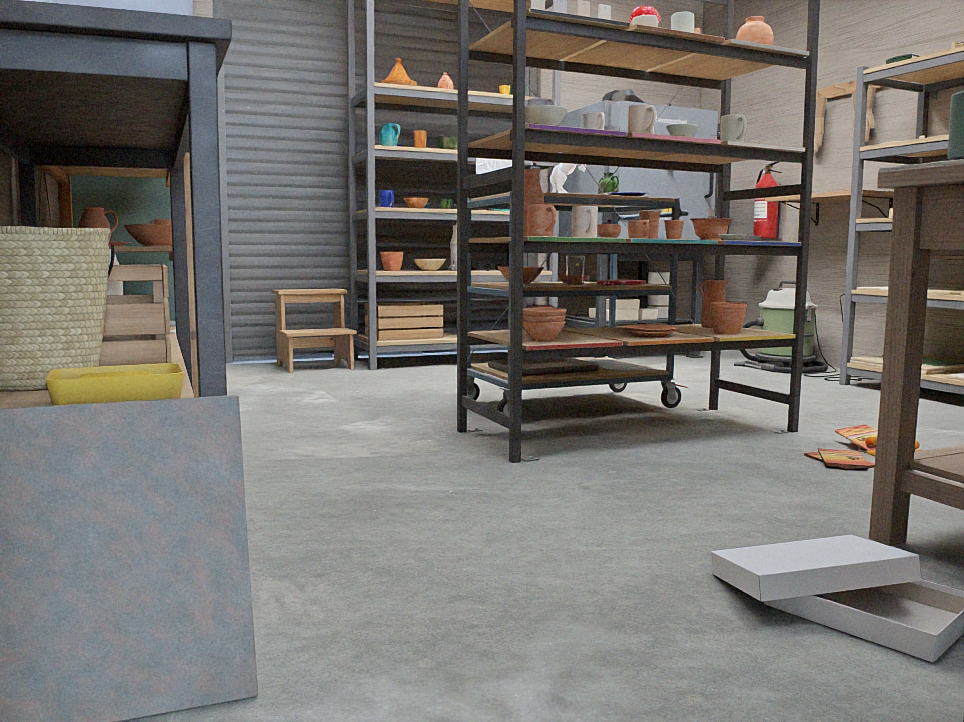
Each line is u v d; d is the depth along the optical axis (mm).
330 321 5003
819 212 4817
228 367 4590
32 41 1040
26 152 2082
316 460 2528
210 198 1148
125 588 1095
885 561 1427
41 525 1060
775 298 4659
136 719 1096
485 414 2720
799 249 2889
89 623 1074
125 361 1570
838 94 4598
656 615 1445
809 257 4912
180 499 1132
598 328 3086
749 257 5414
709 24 5658
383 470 2417
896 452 1756
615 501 2125
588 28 2454
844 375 4080
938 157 4012
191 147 1129
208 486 1148
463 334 2895
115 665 1083
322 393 3751
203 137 1133
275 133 4748
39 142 2103
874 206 4278
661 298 5177
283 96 4747
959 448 1888
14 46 1033
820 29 4719
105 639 1080
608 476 2367
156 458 1123
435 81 5116
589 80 5423
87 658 1070
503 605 1485
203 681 1126
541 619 1428
